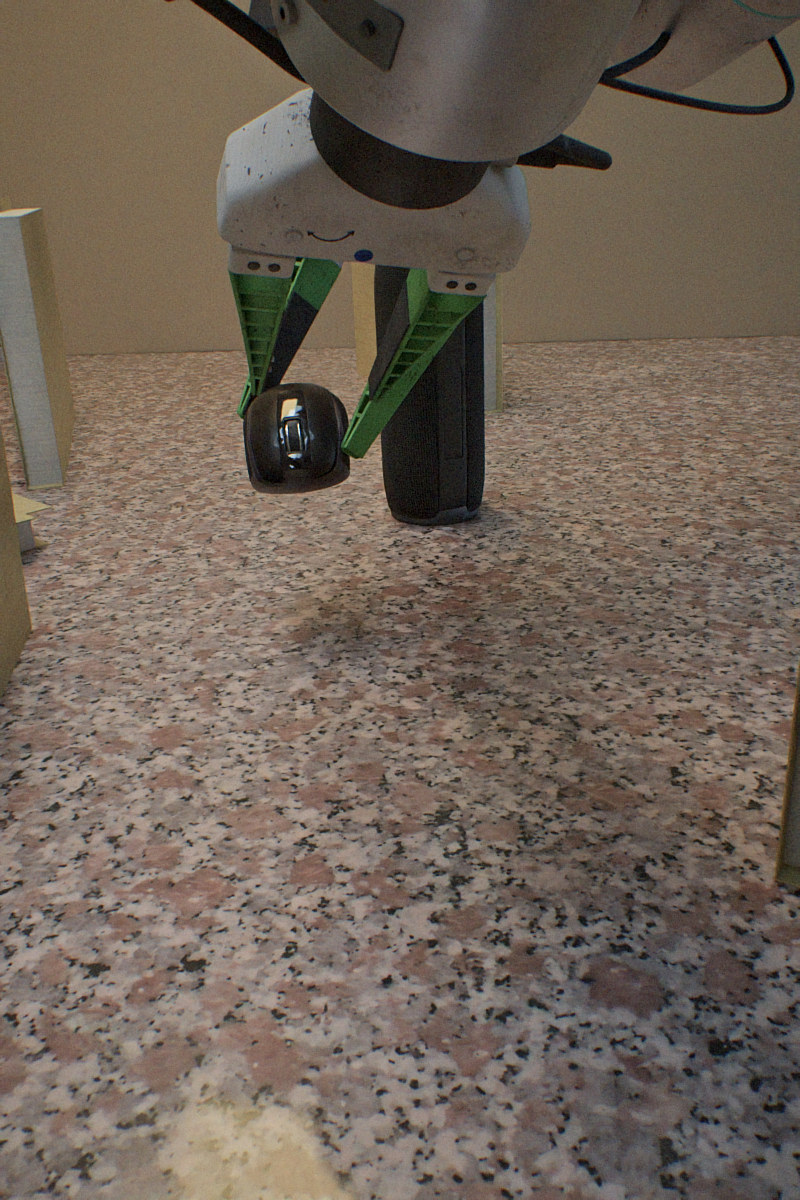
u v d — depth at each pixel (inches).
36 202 58.26
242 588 25.52
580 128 54.46
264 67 54.67
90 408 46.66
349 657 21.65
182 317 59.97
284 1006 12.64
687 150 54.42
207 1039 12.21
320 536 28.94
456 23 9.78
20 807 16.92
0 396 50.21
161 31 54.44
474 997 12.65
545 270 57.28
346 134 12.51
